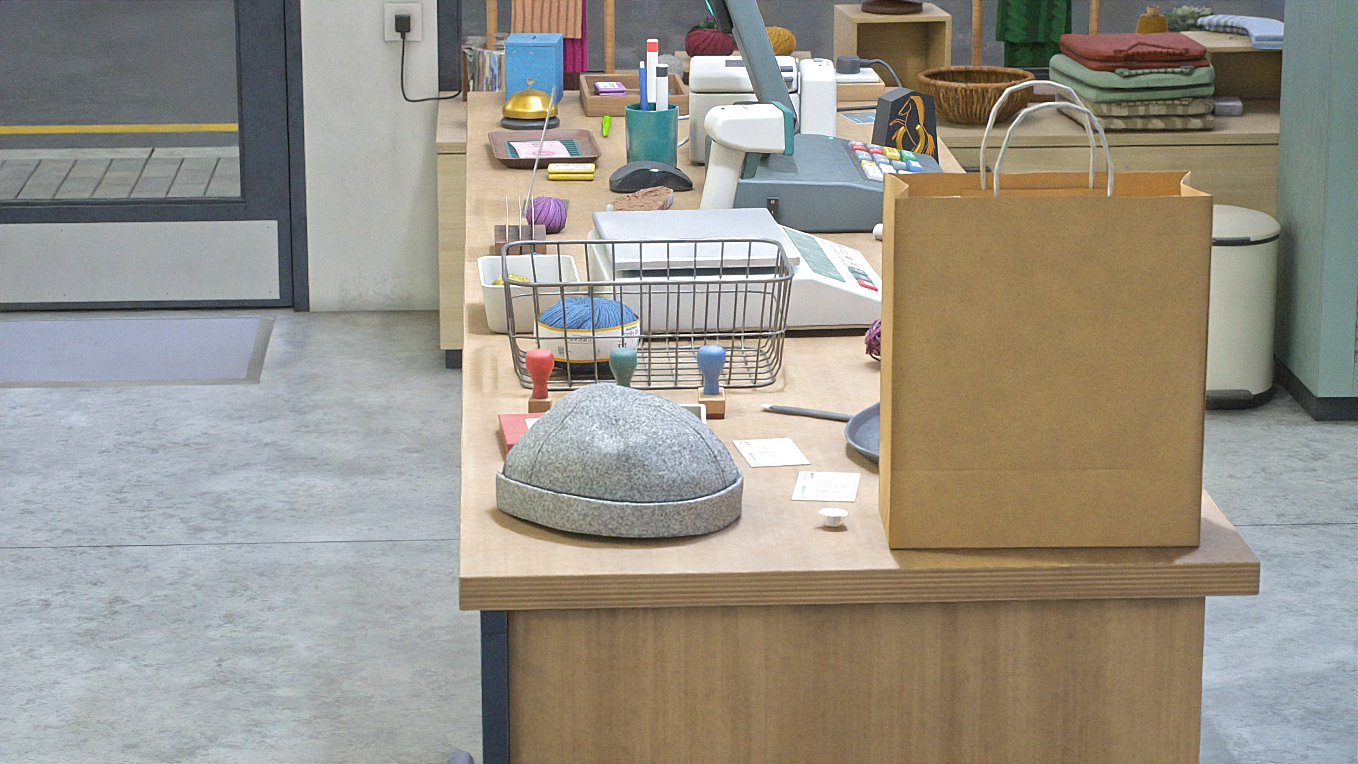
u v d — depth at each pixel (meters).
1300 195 6.659
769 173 4.029
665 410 2.849
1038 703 2.782
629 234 3.584
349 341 7.271
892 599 2.730
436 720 4.961
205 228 7.494
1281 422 6.604
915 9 7.234
